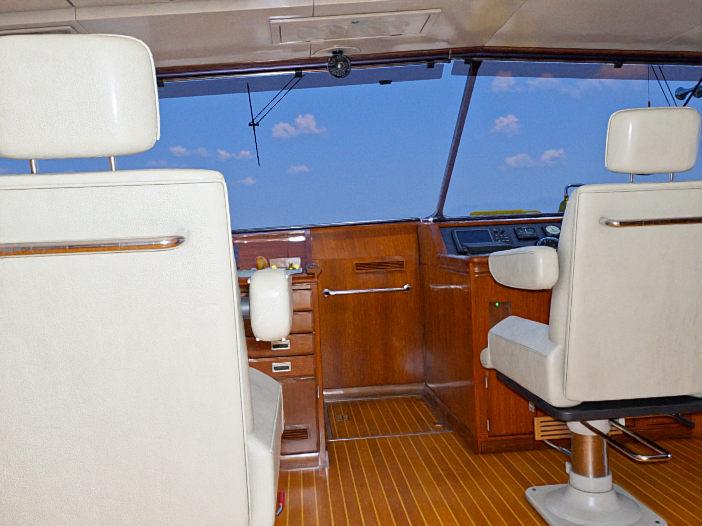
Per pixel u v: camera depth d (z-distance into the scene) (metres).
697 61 3.064
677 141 1.648
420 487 2.474
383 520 2.203
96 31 2.245
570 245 1.738
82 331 0.942
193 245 0.928
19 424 0.969
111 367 0.960
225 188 0.927
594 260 1.693
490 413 2.818
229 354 0.984
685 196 1.672
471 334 2.812
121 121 0.894
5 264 0.907
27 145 0.886
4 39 0.856
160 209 0.909
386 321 3.926
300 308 2.703
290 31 2.413
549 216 3.770
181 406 0.990
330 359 3.901
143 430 0.993
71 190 0.891
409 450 2.904
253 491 1.076
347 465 2.749
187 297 0.947
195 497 1.033
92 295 0.930
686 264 1.721
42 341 0.940
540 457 2.742
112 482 1.010
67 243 0.852
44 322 0.934
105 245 0.855
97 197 0.897
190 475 1.022
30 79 0.863
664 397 1.900
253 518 1.079
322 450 2.753
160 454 1.006
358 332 3.912
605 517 2.047
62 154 0.900
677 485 2.392
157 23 2.223
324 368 3.899
